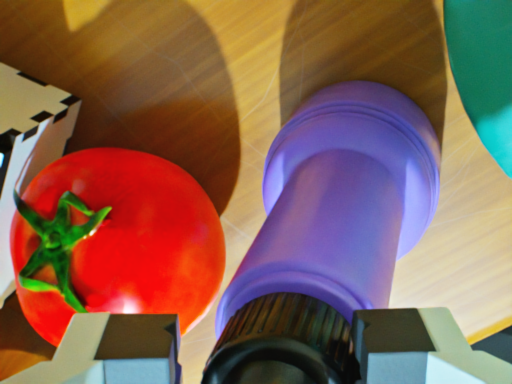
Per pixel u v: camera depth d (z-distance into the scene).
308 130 0.188
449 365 0.105
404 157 0.188
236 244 0.242
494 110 0.132
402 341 0.111
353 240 0.145
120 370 0.103
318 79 0.218
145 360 0.103
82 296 0.191
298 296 0.126
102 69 0.223
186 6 0.213
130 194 0.191
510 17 0.125
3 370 0.239
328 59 0.215
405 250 0.199
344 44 0.213
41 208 0.199
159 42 0.218
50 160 0.224
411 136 0.195
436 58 0.213
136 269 0.189
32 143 0.205
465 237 0.234
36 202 0.200
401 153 0.188
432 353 0.108
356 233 0.148
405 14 0.209
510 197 0.228
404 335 0.113
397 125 0.194
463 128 0.220
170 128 0.228
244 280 0.133
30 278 0.198
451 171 0.226
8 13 0.218
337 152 0.184
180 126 0.228
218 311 0.137
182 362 0.263
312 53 0.215
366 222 0.155
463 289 0.242
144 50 0.219
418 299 0.245
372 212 0.161
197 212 0.203
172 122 0.227
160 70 0.221
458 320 0.246
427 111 0.219
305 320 0.121
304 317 0.121
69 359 0.101
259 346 0.115
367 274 0.139
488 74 0.129
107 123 0.229
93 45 0.220
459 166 0.225
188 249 0.196
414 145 0.192
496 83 0.130
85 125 0.230
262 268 0.132
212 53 0.218
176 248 0.194
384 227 0.161
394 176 0.188
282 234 0.143
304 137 0.188
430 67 0.214
